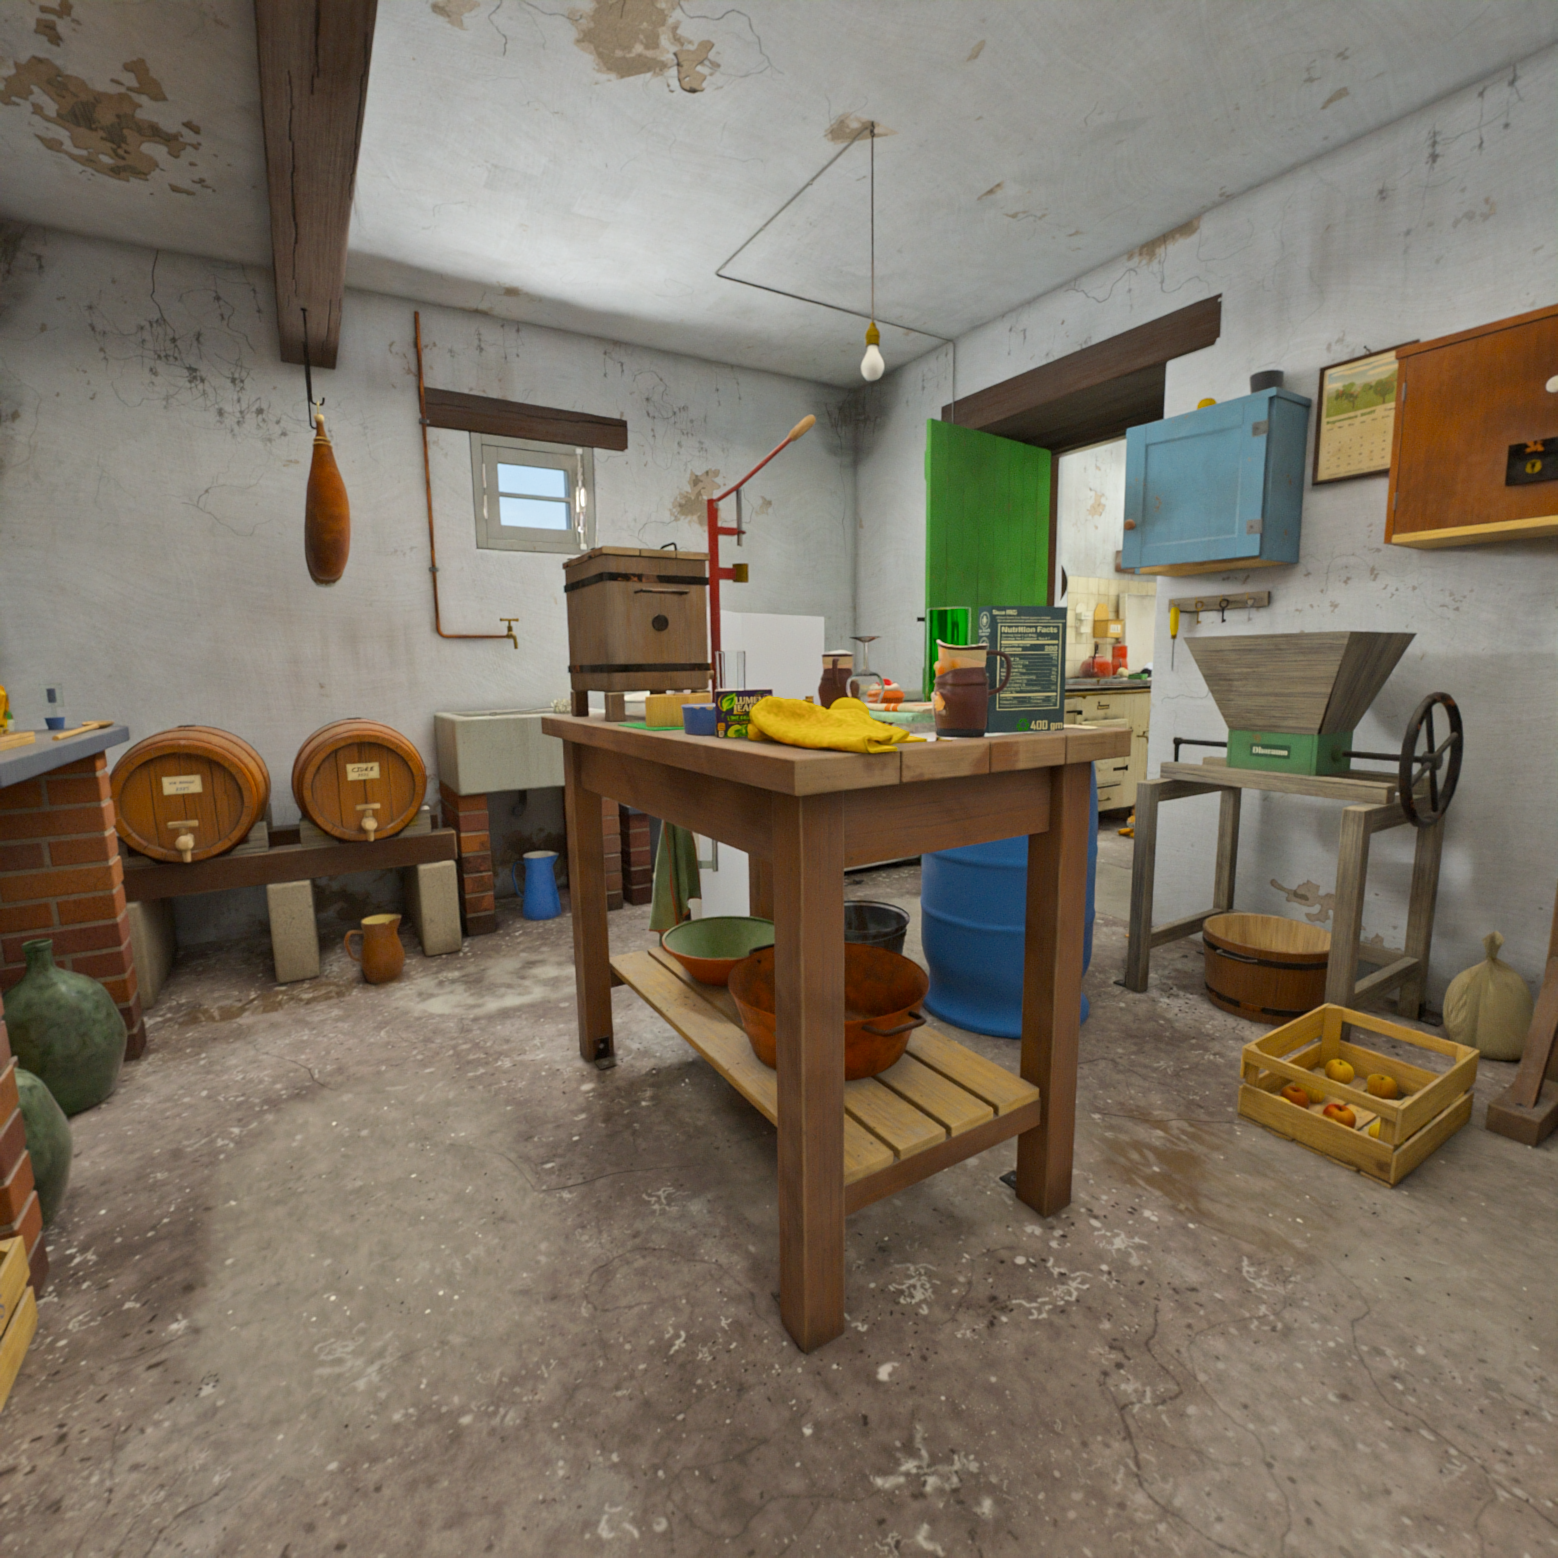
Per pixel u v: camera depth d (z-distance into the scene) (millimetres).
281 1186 1434
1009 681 1158
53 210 2228
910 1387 1013
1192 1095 1690
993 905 1930
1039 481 3409
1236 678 2000
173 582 2576
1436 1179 1393
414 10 1589
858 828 1036
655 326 3124
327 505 2281
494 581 3112
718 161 2101
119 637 2517
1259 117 1945
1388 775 1923
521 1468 915
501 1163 1499
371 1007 2209
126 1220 1342
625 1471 910
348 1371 1047
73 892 1814
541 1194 1408
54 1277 1211
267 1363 1060
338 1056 1925
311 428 2730
